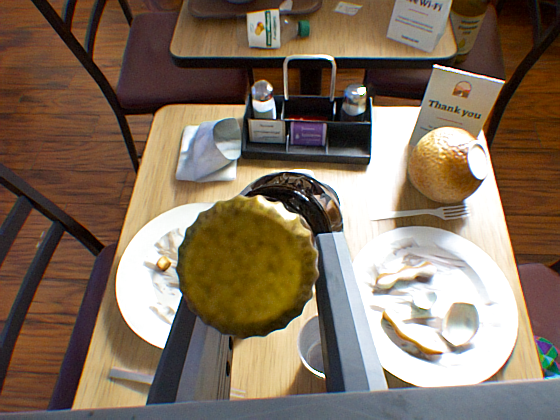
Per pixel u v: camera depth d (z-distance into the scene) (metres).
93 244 0.928
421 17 0.818
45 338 1.330
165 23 1.358
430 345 0.542
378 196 0.679
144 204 0.691
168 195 0.698
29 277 0.768
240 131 0.764
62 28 0.995
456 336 0.556
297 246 0.078
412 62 0.852
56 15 0.980
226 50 0.882
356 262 0.602
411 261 0.617
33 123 1.819
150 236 0.640
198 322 0.088
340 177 0.701
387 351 0.540
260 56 0.868
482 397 0.055
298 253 0.077
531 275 0.866
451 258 0.611
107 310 0.601
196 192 0.699
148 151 0.749
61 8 2.250
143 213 0.682
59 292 1.408
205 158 0.678
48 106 1.868
